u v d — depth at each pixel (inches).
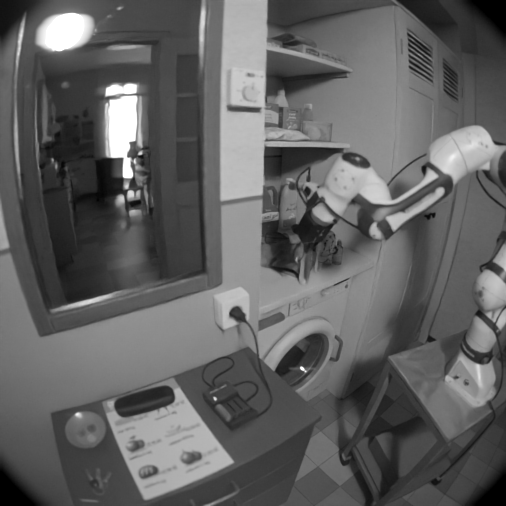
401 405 58.55
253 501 27.32
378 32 34.33
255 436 22.77
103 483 16.16
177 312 27.35
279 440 22.36
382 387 35.73
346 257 49.07
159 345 27.39
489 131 48.46
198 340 30.03
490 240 55.37
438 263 68.43
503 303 22.10
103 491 15.37
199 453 20.73
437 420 24.10
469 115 52.24
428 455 23.90
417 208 23.35
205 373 29.75
